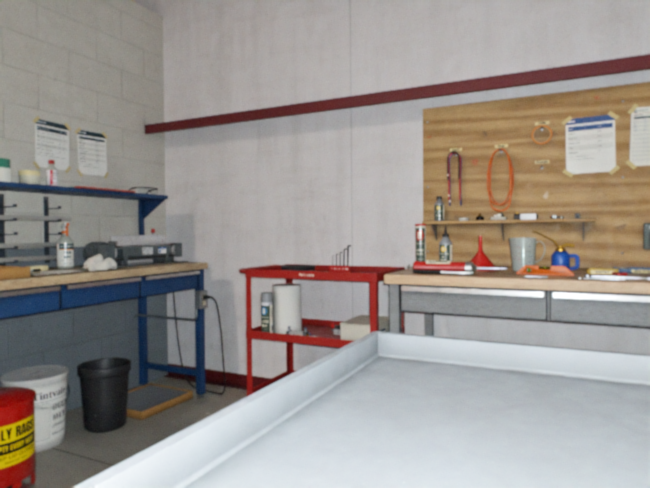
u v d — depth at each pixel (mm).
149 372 3673
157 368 3472
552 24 2600
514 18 2682
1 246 2601
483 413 815
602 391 921
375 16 3032
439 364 1118
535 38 2638
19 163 2800
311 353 3280
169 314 3825
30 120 2857
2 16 2715
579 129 2500
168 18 3765
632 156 2401
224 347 3597
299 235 3301
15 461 2070
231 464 643
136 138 3560
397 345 1183
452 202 2789
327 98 3188
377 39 3029
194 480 603
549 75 2431
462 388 946
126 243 3026
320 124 3214
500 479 599
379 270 2947
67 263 2804
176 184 3765
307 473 618
